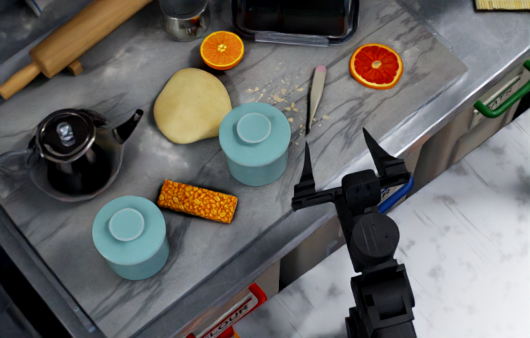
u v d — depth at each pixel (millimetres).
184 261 1541
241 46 1668
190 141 1615
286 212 1573
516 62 1723
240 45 1669
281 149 1518
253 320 1614
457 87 1686
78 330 1519
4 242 1586
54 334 2447
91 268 1540
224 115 1617
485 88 1704
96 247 1460
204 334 1876
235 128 1533
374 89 1664
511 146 1737
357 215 1386
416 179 2315
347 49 1699
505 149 1734
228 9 1741
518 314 1604
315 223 1590
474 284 1629
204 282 1545
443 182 1710
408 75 1674
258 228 1562
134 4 1688
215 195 1571
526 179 1708
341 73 1679
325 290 1633
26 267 1566
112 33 1727
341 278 1641
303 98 1660
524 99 2476
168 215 1575
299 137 1628
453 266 1644
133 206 1483
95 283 1529
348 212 1393
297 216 1592
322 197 1425
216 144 1627
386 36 1708
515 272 1635
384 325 1325
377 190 1336
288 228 1584
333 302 1623
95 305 1513
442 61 1684
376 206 1404
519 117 1761
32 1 1755
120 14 1678
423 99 1653
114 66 1698
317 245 1984
